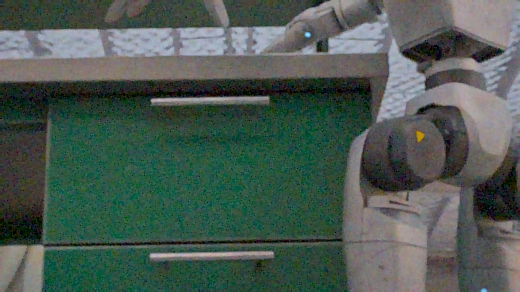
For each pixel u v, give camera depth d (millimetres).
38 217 2355
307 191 1721
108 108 1761
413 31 1709
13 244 2385
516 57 21700
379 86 1774
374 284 1544
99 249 1688
